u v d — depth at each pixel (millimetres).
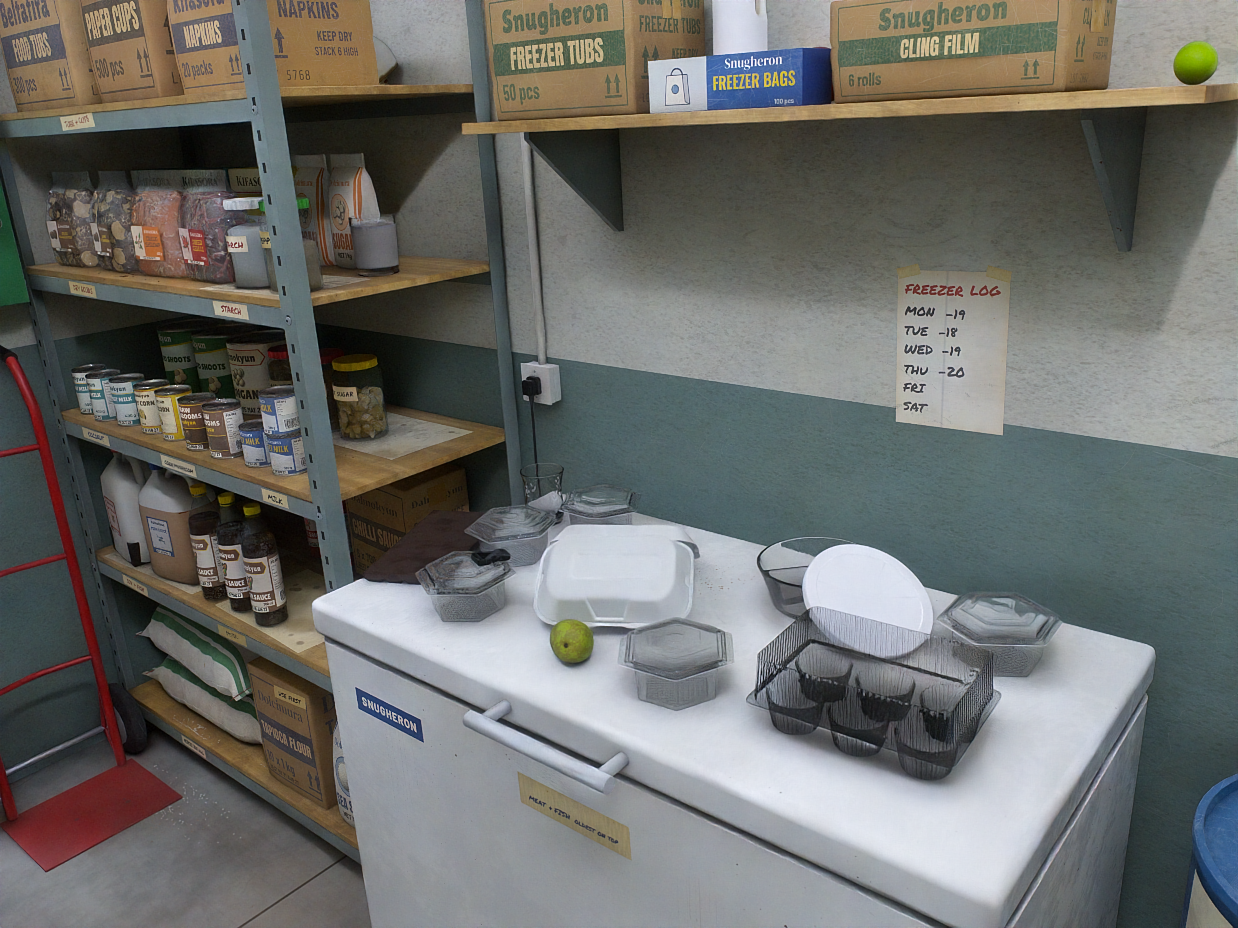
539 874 1420
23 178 2413
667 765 1174
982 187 1427
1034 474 1497
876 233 1547
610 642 1430
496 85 1636
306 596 2336
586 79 1519
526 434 2187
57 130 2088
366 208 2021
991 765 1125
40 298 2457
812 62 1321
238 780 2457
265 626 2204
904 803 1071
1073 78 1125
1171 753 1486
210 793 2554
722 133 1669
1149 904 1576
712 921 1211
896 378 1594
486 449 2288
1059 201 1368
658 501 1996
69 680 2706
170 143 2665
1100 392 1405
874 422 1642
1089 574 1488
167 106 1792
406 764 1569
